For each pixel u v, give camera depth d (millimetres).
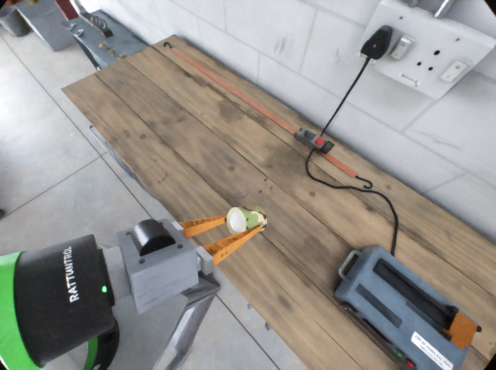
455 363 409
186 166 706
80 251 179
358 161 723
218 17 816
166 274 205
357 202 651
